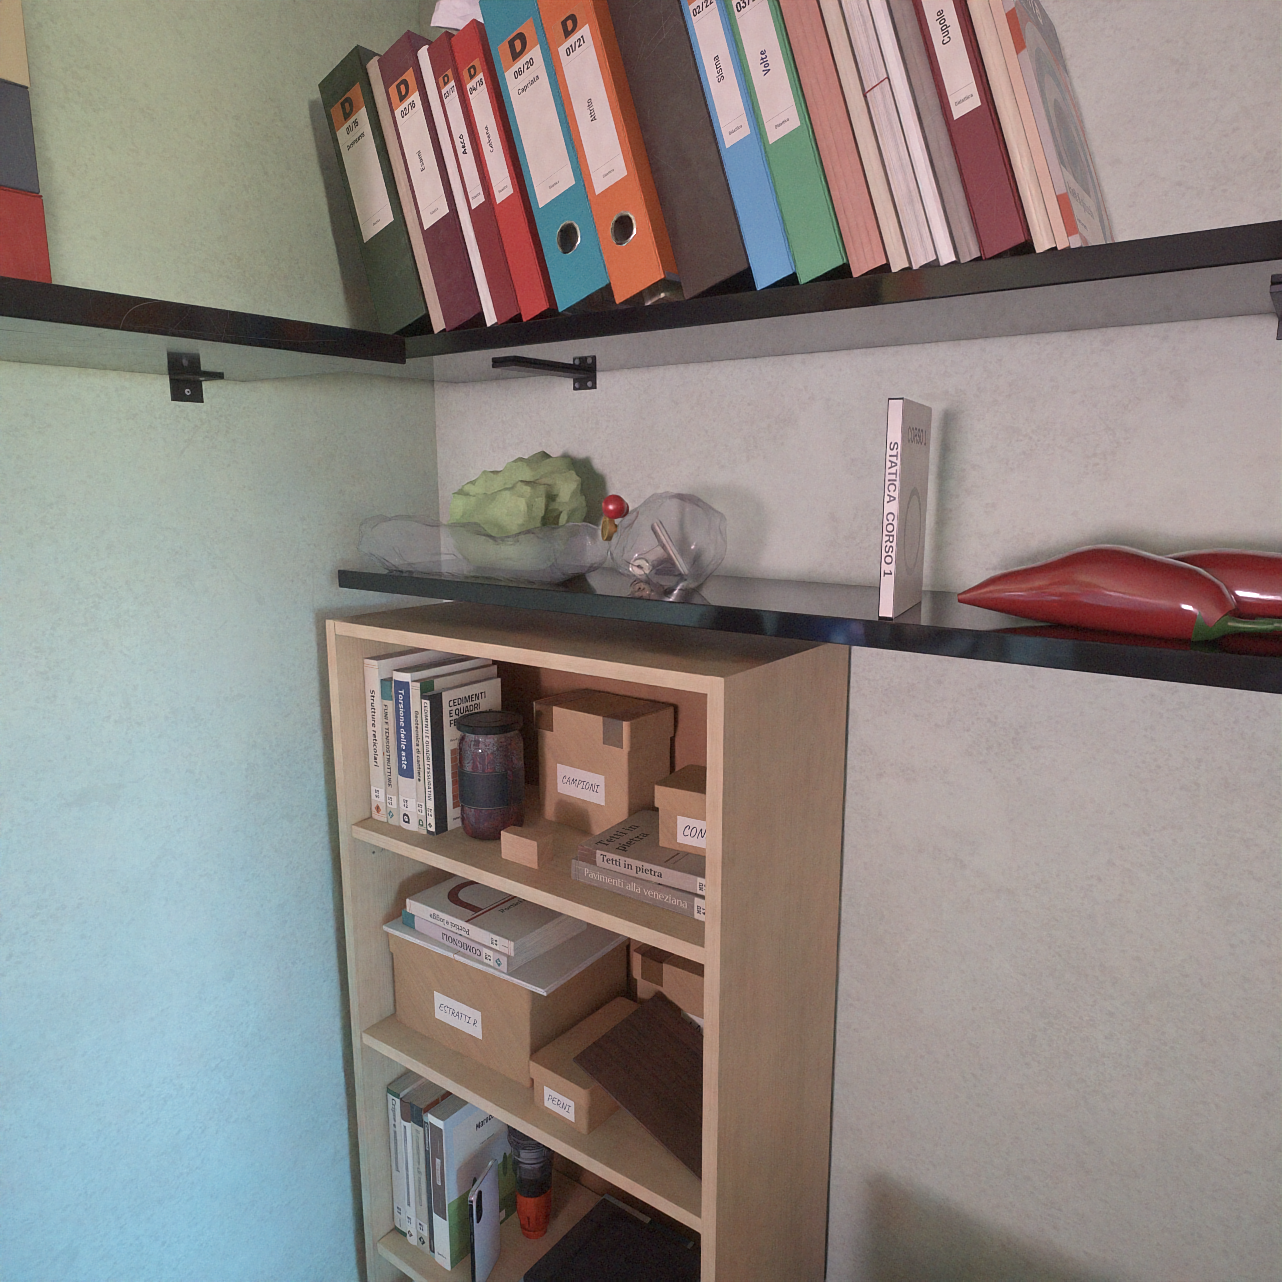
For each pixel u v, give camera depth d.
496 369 1.224
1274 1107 0.902
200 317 0.824
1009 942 1.034
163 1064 1.206
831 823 1.095
